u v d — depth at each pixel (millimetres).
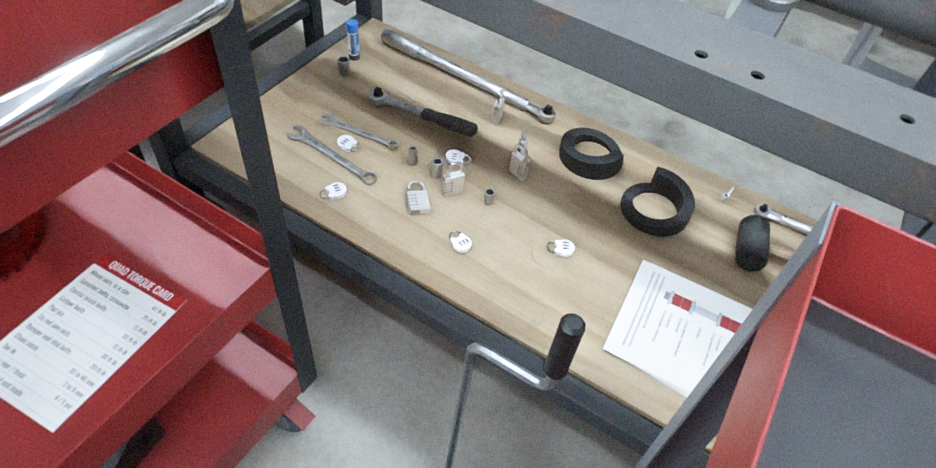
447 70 1498
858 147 556
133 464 944
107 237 874
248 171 680
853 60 1521
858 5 799
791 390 347
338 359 1252
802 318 295
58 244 860
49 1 425
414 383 1234
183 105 611
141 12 487
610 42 623
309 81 1451
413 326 1314
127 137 572
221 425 1005
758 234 1193
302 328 955
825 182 1703
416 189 1268
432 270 1146
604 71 647
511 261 1174
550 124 1428
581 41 640
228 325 784
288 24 1639
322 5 2027
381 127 1374
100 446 677
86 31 456
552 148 1379
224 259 869
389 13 2031
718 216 1293
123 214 902
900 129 558
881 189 568
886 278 358
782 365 281
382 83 1469
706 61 599
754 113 589
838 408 342
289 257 831
